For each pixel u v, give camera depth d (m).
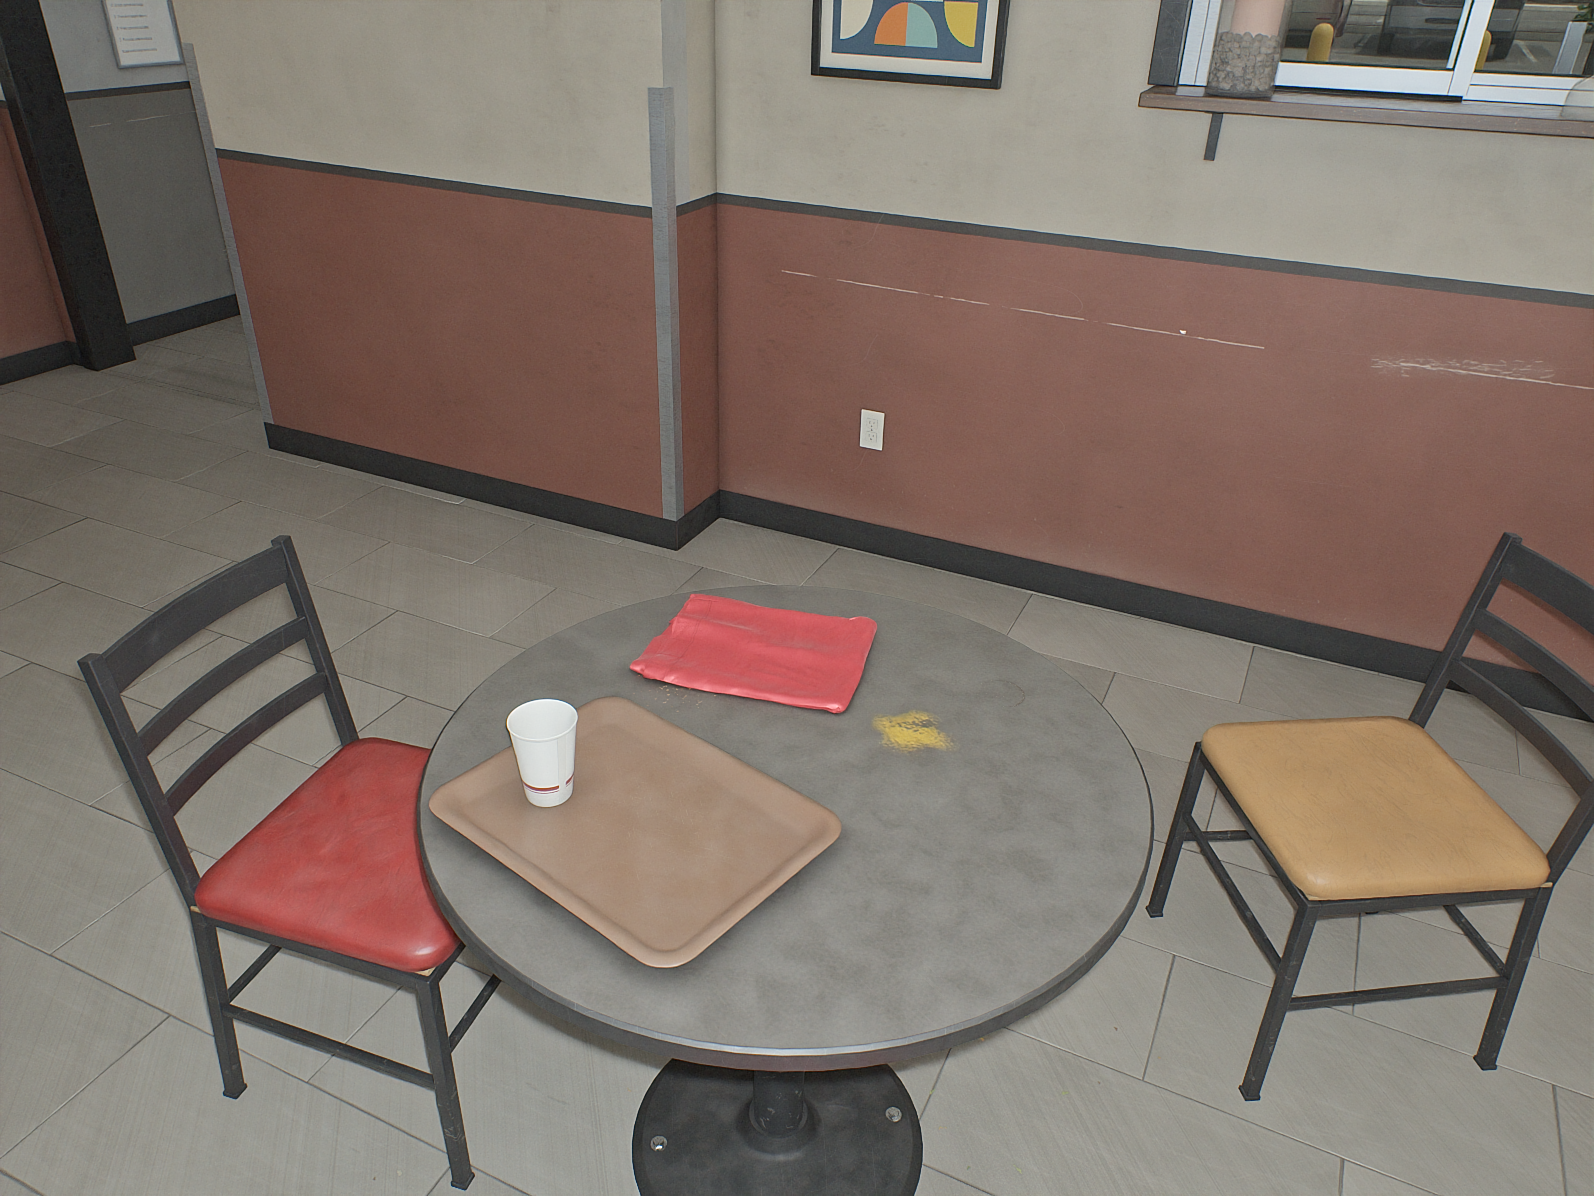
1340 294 2.728
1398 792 1.893
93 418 4.385
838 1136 1.818
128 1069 1.932
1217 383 2.933
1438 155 2.532
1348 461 2.880
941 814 1.391
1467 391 2.704
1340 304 2.737
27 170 4.476
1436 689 2.050
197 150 5.181
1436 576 2.910
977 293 3.098
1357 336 2.751
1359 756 1.974
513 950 1.190
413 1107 1.880
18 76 4.306
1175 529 3.145
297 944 1.635
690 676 1.611
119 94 4.817
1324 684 3.022
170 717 1.632
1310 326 2.785
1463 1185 1.814
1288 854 1.782
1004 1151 1.837
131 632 1.567
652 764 1.456
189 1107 1.873
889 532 3.533
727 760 1.437
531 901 1.250
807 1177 1.758
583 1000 1.137
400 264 3.556
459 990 2.085
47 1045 1.970
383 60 3.264
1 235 4.531
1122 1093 1.935
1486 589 1.955
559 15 2.977
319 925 1.601
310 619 1.856
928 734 1.529
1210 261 2.817
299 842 1.726
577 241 3.247
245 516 3.708
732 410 3.591
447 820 1.328
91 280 4.717
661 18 2.866
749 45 3.075
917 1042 1.111
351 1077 1.926
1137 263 2.891
